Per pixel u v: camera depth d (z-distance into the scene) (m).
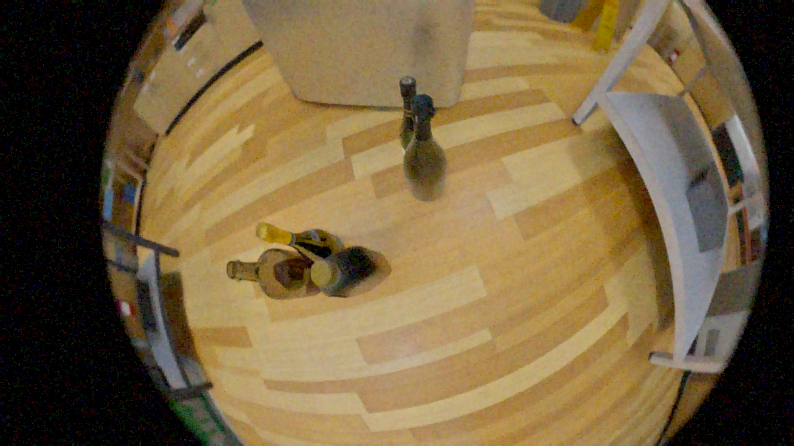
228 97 0.877
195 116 0.877
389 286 0.552
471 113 0.744
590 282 0.544
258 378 0.393
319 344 0.482
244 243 0.573
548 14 1.137
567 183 0.657
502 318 0.522
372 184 0.651
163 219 0.570
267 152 0.698
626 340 0.451
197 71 0.722
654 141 0.467
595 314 0.506
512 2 1.251
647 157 0.439
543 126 0.735
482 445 0.351
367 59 0.502
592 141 0.725
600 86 0.526
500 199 0.636
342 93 0.651
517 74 0.837
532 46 0.949
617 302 0.511
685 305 0.266
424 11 0.357
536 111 0.760
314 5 0.306
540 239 0.595
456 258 0.579
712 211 0.249
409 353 0.489
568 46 1.005
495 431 0.376
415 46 0.460
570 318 0.509
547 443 0.317
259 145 0.712
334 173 0.662
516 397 0.426
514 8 1.186
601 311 0.507
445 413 0.415
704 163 0.479
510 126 0.728
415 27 0.402
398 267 0.570
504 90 0.793
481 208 0.626
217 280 0.511
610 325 0.484
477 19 1.043
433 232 0.603
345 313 0.521
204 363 0.330
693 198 0.354
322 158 0.681
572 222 0.612
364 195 0.637
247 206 0.620
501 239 0.596
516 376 0.455
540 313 0.522
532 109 0.763
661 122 0.515
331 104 0.767
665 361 0.271
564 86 0.833
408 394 0.440
